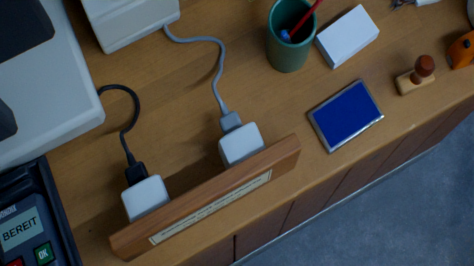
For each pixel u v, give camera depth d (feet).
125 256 2.621
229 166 2.658
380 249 5.900
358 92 2.988
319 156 2.934
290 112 2.999
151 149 2.937
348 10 3.168
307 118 2.991
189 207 2.524
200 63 3.072
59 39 2.910
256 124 2.979
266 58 3.083
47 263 2.619
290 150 2.600
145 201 2.589
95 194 2.870
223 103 2.819
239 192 2.708
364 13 3.073
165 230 2.582
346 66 3.074
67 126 2.794
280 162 2.617
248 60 3.079
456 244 5.920
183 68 3.063
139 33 3.030
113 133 2.959
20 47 2.342
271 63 3.042
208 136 2.959
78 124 2.810
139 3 2.796
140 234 2.489
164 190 2.625
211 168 2.912
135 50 3.090
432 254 5.890
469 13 3.113
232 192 2.628
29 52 2.889
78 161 2.916
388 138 2.964
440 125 4.500
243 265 5.843
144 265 2.775
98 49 3.090
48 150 2.877
